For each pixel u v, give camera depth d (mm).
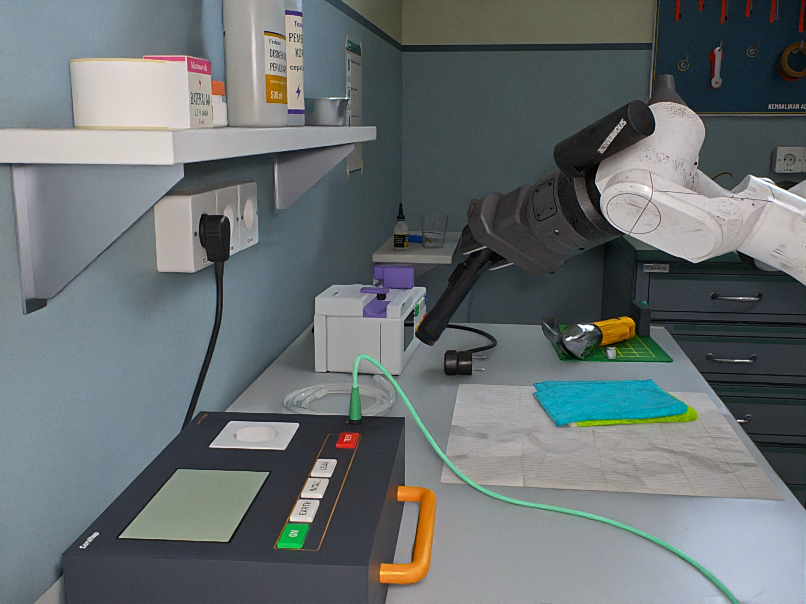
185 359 1021
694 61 2851
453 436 1045
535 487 902
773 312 2283
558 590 704
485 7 2907
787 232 763
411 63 2971
